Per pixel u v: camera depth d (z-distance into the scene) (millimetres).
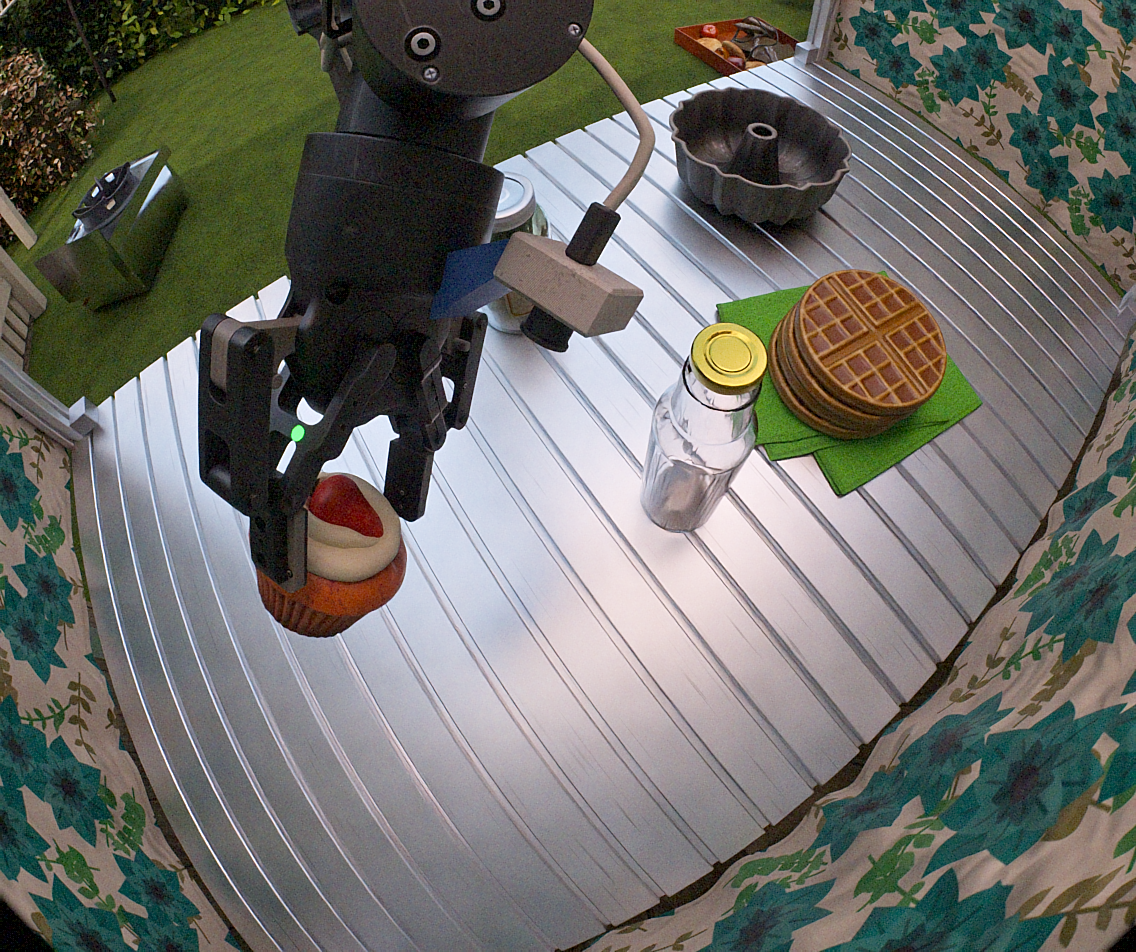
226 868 314
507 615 471
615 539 517
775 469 545
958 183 770
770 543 506
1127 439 401
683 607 468
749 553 491
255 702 419
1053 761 162
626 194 150
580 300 146
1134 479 328
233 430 135
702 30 2364
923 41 771
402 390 208
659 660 445
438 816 373
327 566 191
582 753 404
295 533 169
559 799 382
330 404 169
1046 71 581
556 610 472
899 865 195
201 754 386
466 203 165
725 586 476
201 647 444
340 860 338
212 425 139
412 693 433
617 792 383
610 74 145
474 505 527
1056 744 171
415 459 243
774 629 452
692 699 424
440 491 536
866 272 545
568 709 425
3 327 1414
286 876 319
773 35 2301
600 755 402
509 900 334
